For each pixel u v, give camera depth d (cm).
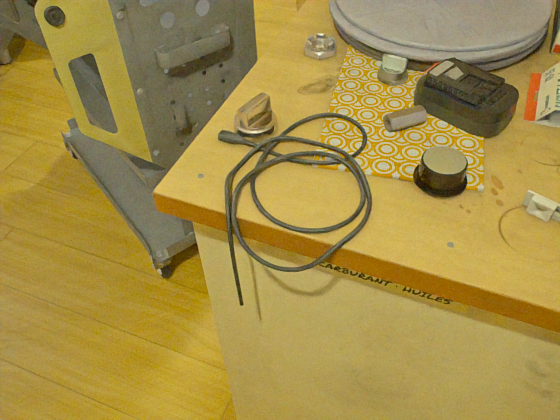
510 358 61.1
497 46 70.1
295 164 62.7
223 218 58.4
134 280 157.4
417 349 67.4
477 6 77.0
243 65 127.4
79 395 133.5
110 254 164.5
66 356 141.1
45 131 207.8
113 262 162.2
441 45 70.0
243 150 64.8
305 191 59.6
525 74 74.0
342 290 64.8
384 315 65.0
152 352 141.1
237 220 57.7
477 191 58.8
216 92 127.7
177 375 136.4
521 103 69.5
